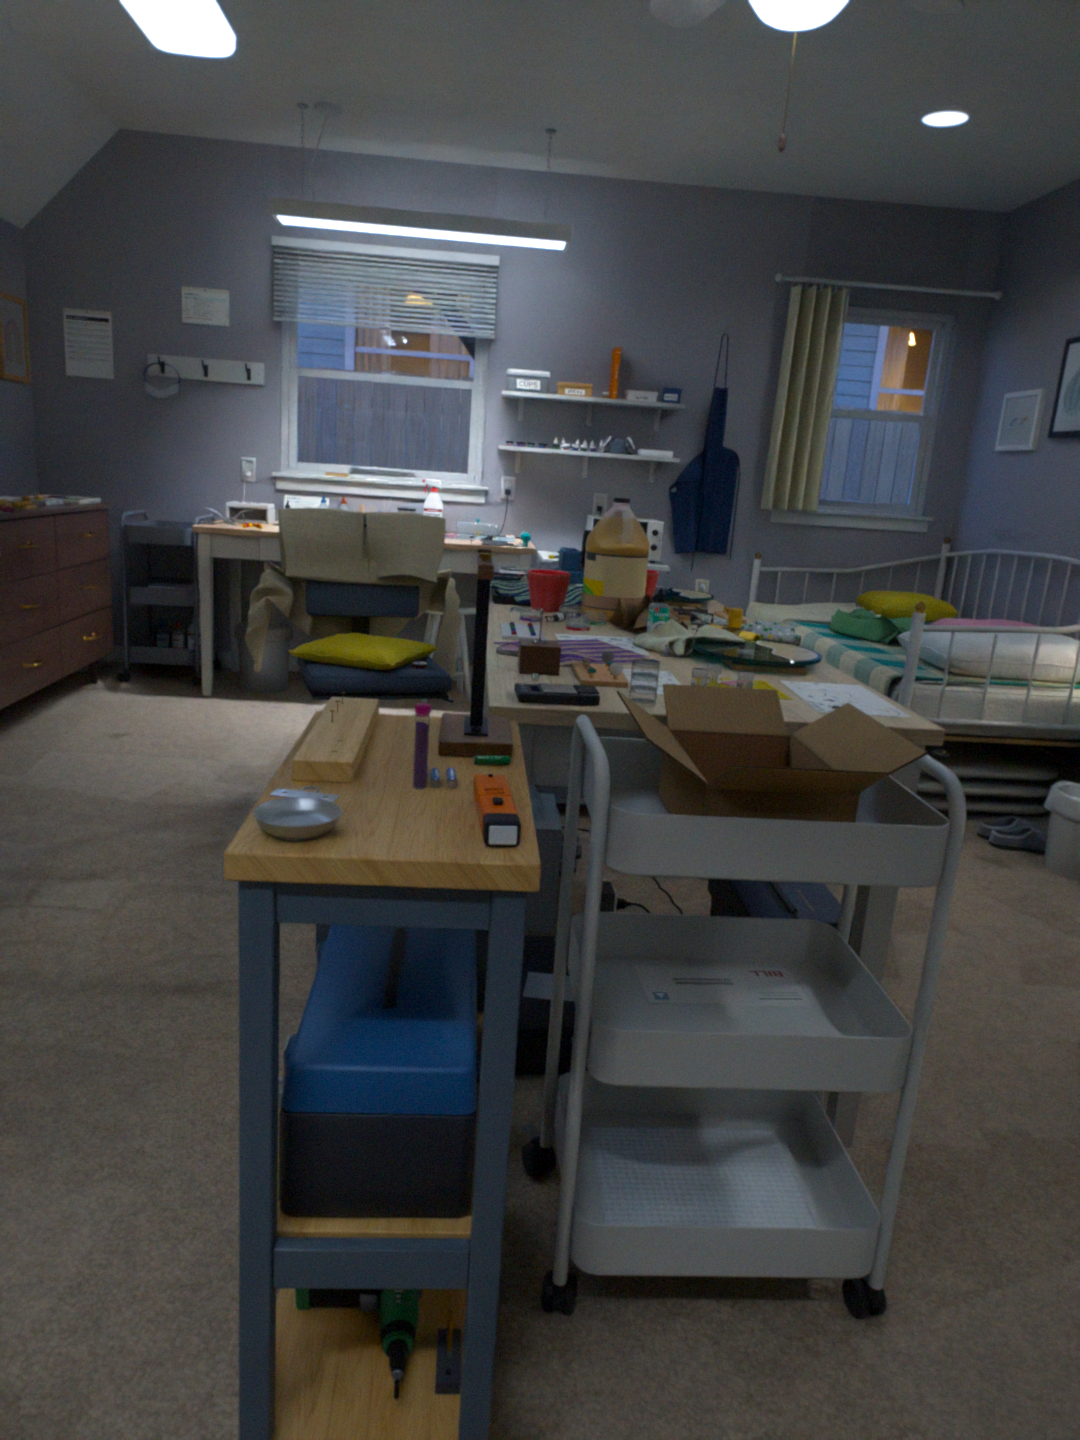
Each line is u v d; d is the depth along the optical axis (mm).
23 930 2281
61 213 4570
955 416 5043
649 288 4802
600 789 1155
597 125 3992
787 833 1152
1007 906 2807
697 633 2059
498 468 4967
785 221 4766
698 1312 1368
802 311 4757
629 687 1662
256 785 3368
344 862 879
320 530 3310
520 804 1045
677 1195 1439
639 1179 1465
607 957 1538
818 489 4891
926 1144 1754
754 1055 1223
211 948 2256
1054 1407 1269
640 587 2373
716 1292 1403
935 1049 2056
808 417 4827
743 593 5203
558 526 5057
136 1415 1173
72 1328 1280
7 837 2795
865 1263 1313
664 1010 1399
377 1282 1012
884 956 1638
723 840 1149
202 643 4472
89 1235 1427
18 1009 1969
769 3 1945
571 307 4801
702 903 2679
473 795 1063
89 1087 1748
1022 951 2533
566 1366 1272
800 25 1999
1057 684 3440
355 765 1095
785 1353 1315
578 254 4745
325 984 1155
